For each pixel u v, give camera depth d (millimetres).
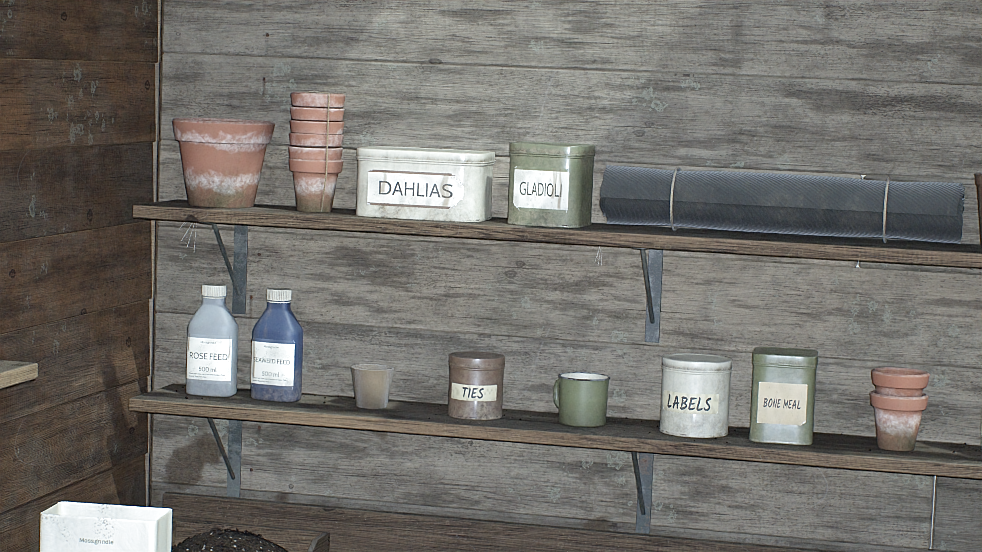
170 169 3826
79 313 3580
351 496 3798
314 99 3593
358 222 3544
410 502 3774
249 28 3771
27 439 3426
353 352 3775
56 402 3516
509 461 3726
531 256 3687
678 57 3603
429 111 3710
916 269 3541
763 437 3469
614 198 3491
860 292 3564
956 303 3530
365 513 3758
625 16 3618
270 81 3771
